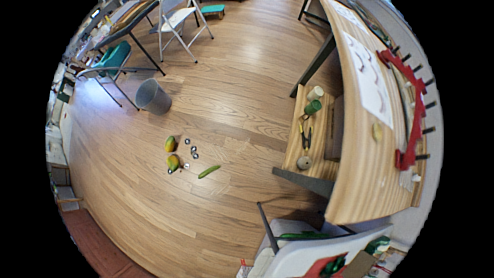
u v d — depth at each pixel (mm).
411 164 106
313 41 1163
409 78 98
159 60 1085
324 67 1101
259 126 990
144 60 1093
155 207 873
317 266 180
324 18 1060
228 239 854
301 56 1109
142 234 808
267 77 1054
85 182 819
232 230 869
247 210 898
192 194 907
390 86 200
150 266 717
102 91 1042
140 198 876
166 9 434
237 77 1048
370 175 161
